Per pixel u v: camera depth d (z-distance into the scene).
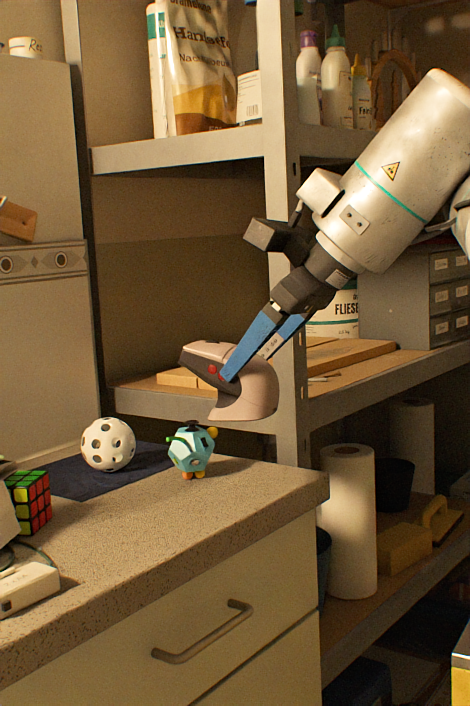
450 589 2.021
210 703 0.913
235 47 1.627
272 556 0.996
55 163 1.203
